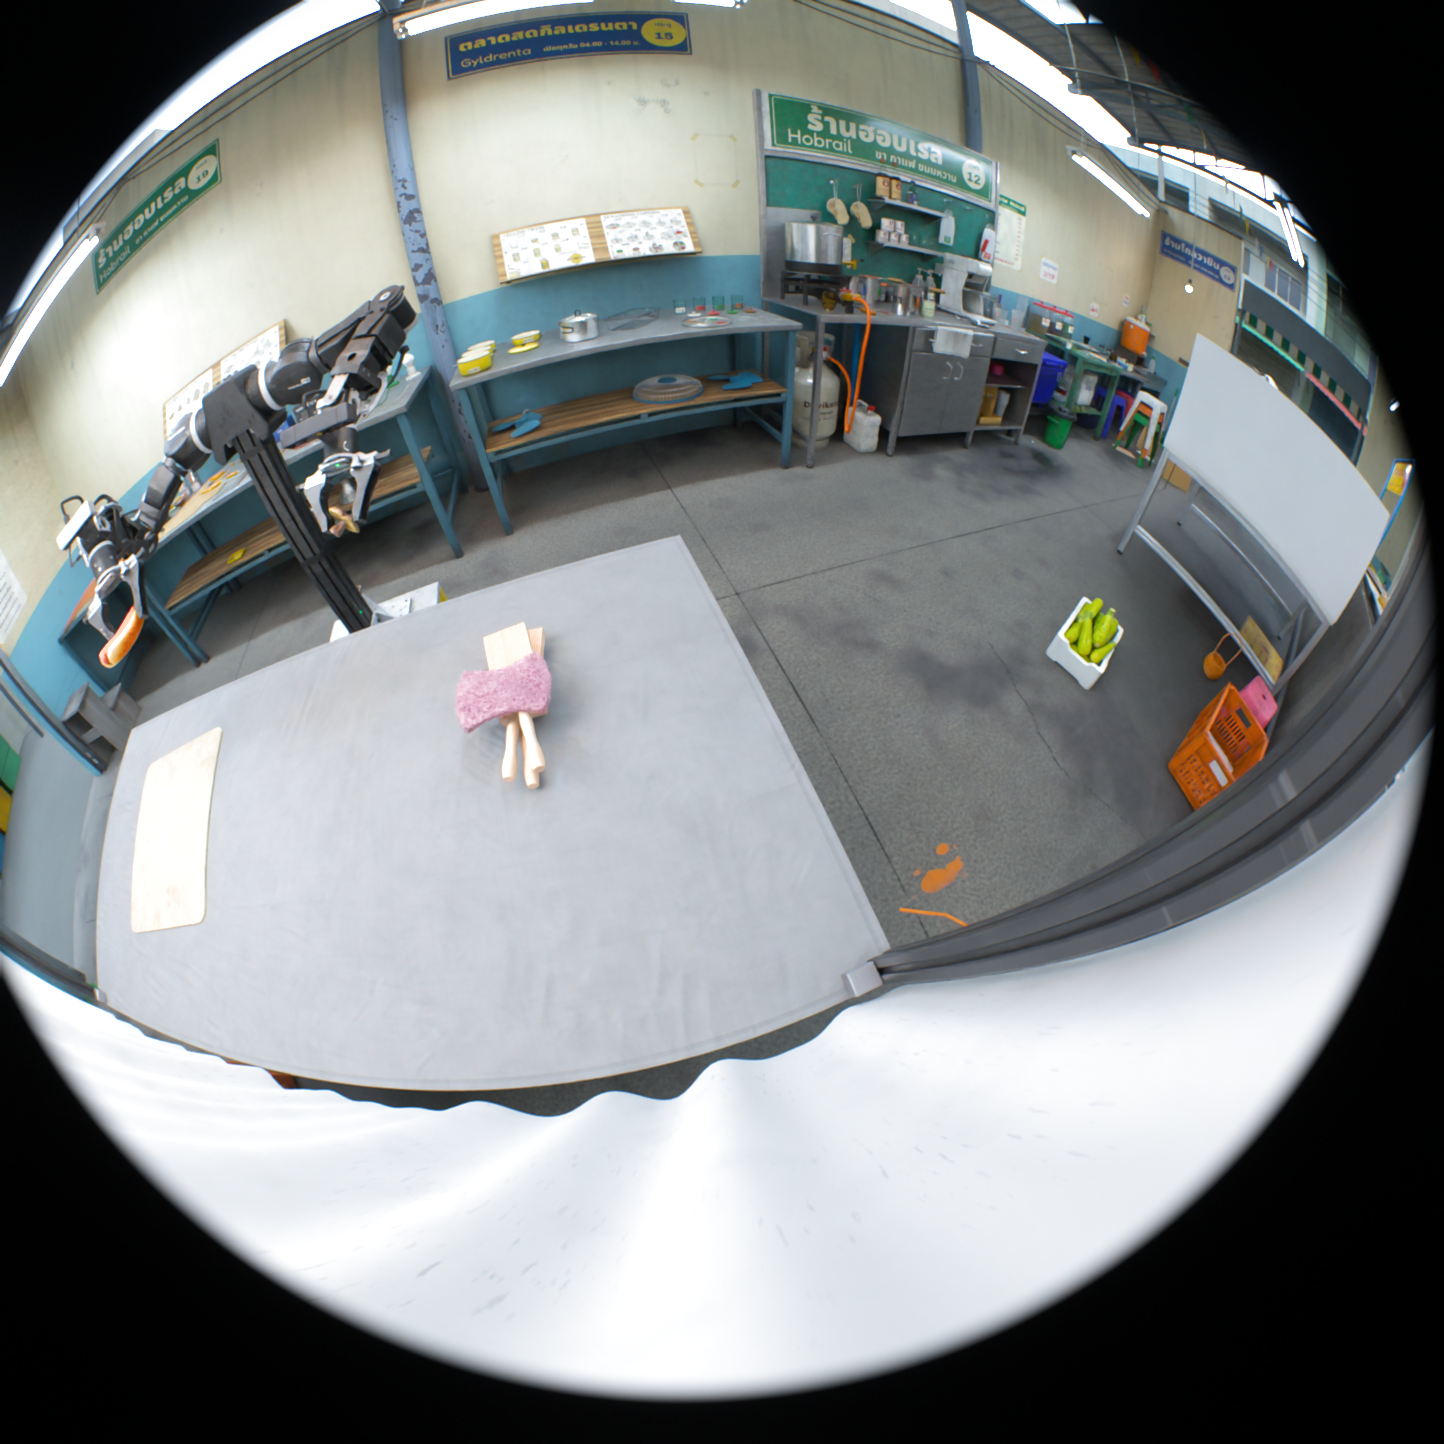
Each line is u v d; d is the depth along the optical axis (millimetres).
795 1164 97
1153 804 998
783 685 1473
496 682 568
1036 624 1558
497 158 1214
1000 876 994
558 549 2018
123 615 1697
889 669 1480
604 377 2330
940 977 243
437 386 2026
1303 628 1138
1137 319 2374
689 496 2222
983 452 2530
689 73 1025
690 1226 65
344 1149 105
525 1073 318
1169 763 1049
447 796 530
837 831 1152
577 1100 727
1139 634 1472
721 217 1770
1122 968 100
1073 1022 89
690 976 389
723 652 653
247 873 435
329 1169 75
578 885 457
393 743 583
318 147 721
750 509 2117
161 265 610
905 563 1820
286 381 522
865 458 2430
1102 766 1135
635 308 2076
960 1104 97
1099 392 2824
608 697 616
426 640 711
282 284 1209
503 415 2295
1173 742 1118
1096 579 1712
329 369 570
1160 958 81
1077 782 1121
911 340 1892
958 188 1578
